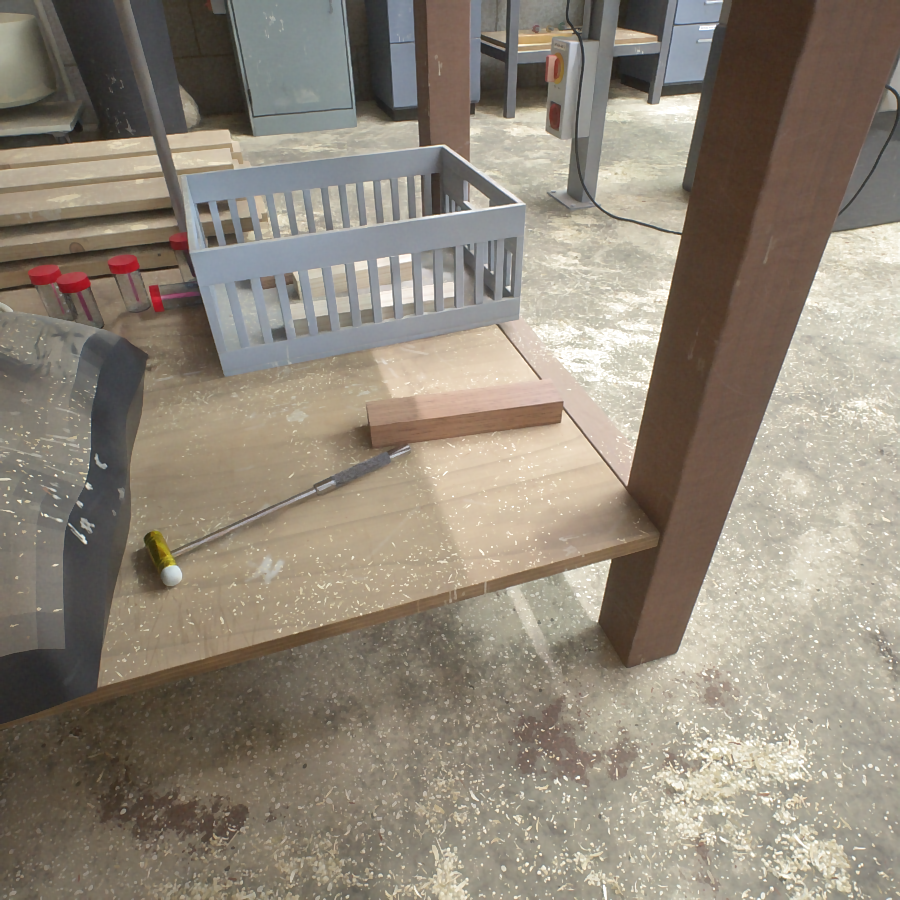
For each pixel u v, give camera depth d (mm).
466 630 759
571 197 1918
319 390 766
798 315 460
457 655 734
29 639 417
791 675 708
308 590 536
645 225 1741
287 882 562
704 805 606
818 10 329
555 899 550
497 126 2617
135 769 640
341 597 530
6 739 666
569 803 609
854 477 955
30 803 617
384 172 998
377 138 2500
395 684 707
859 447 1008
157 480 645
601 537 577
